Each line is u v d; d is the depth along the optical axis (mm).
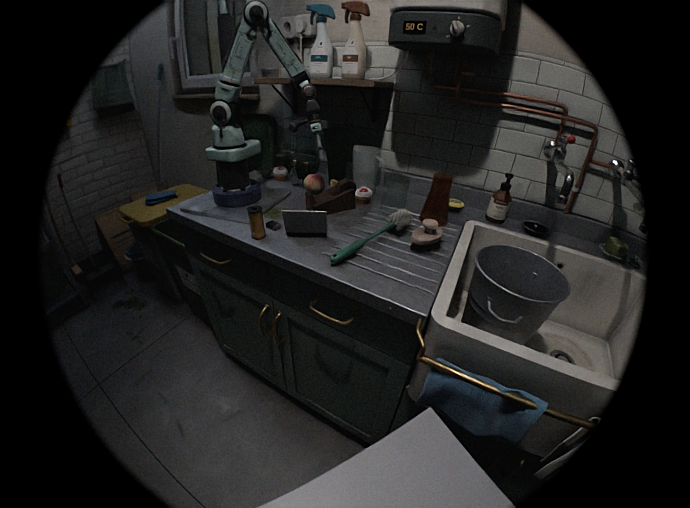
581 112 698
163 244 1320
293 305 808
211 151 816
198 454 1011
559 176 818
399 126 1020
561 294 591
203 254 881
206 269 1005
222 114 761
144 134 2012
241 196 875
